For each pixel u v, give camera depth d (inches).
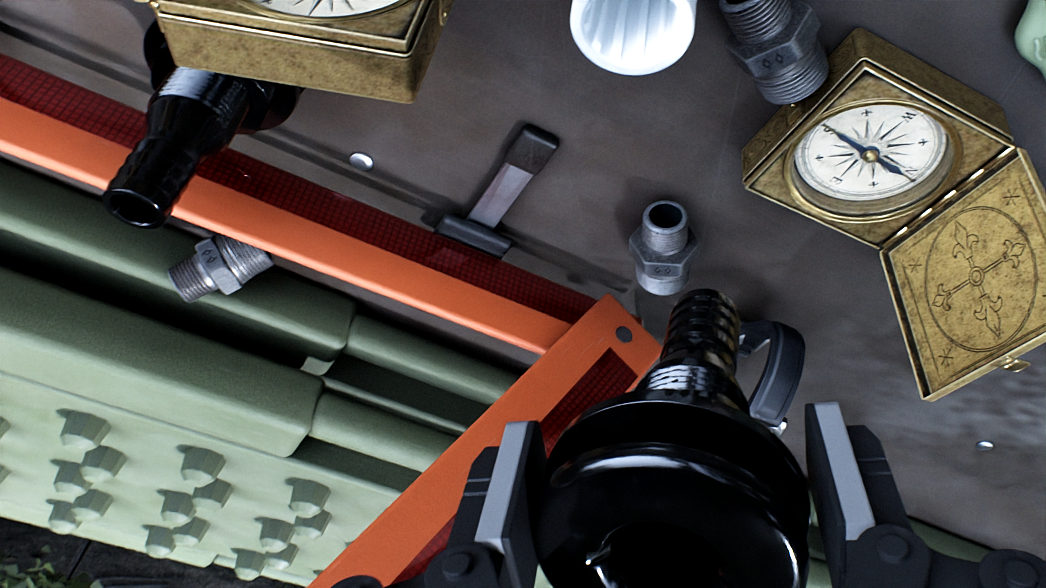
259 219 13.47
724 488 5.85
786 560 6.05
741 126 13.18
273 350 17.62
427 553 11.62
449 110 13.55
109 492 19.81
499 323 14.76
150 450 17.52
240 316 16.68
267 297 16.95
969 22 11.32
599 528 6.23
